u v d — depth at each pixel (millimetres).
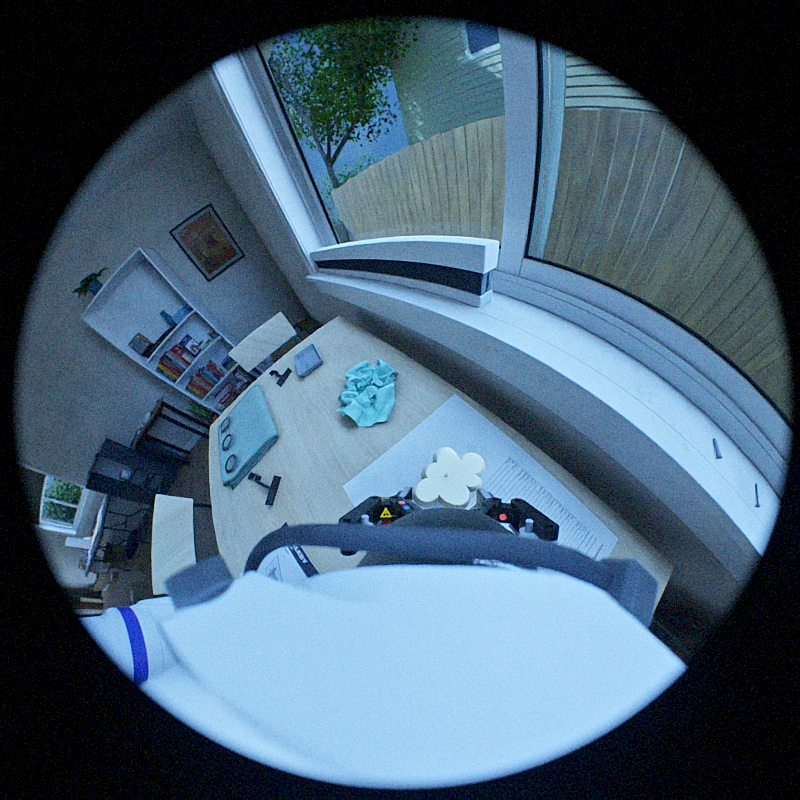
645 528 162
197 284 962
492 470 267
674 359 99
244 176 379
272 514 295
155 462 1194
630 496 182
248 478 337
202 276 957
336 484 310
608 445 181
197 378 1232
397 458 315
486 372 353
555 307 217
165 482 1303
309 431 390
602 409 146
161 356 979
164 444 1252
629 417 121
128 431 883
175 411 1259
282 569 229
